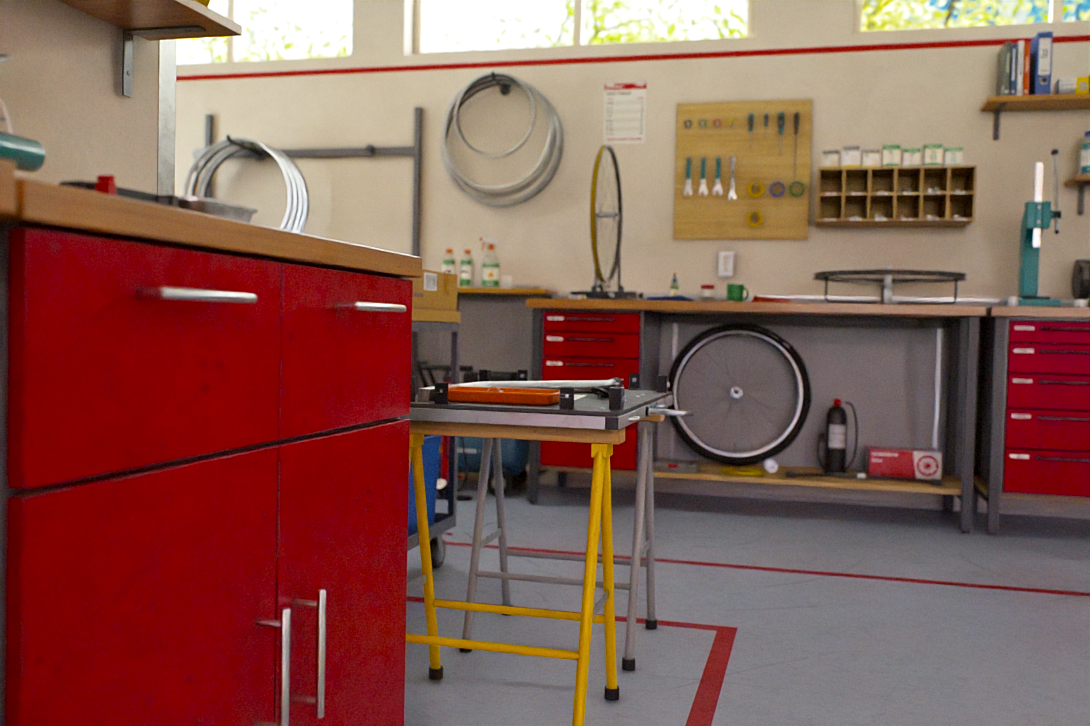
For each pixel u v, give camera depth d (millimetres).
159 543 1059
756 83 4870
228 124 5586
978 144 4628
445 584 3102
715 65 4916
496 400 2017
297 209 5294
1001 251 4614
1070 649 2597
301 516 1353
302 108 5472
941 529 4193
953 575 3381
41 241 885
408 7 5359
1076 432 3996
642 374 4452
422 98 5298
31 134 1574
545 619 2753
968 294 4654
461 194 5257
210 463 1144
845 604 2981
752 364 4904
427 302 3048
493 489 4750
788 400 4865
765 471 4578
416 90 5305
